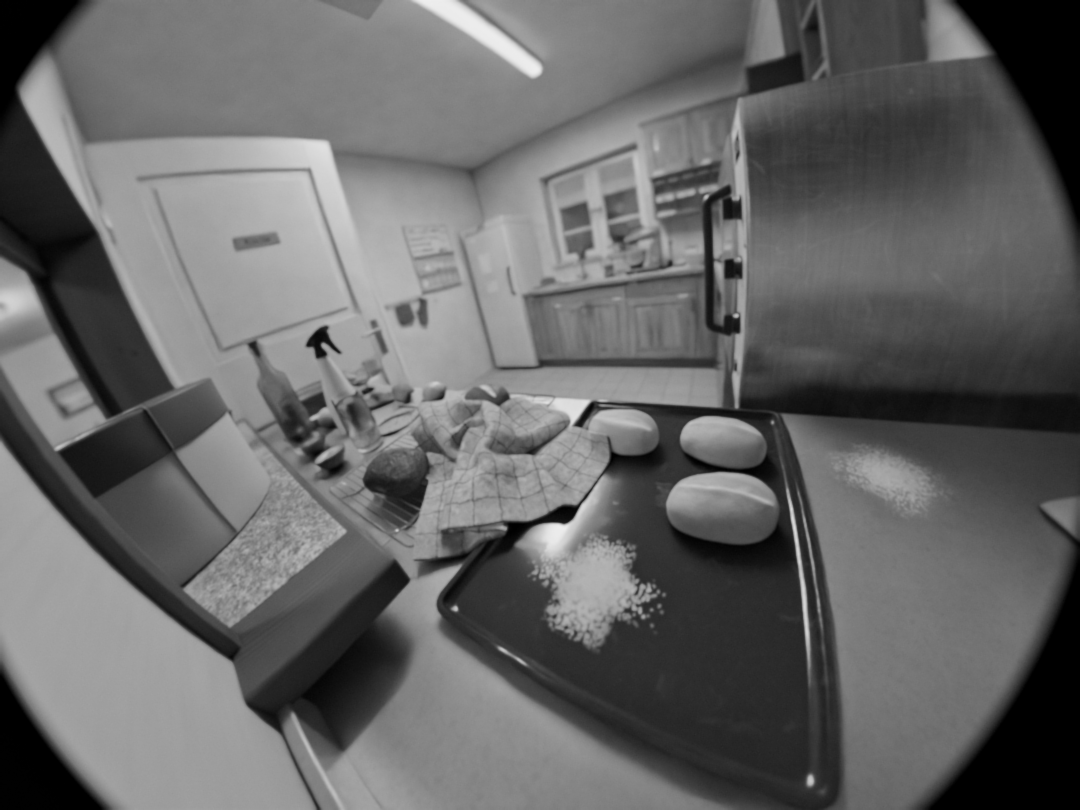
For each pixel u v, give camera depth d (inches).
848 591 6.42
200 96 35.61
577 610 8.77
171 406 9.58
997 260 7.12
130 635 3.43
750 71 27.84
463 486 13.90
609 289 98.93
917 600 5.21
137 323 22.48
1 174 7.18
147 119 33.27
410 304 105.67
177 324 30.43
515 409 21.64
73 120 21.08
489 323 135.14
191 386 10.97
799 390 15.82
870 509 8.27
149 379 23.86
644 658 6.94
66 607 2.48
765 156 11.68
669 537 10.36
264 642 6.53
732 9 41.63
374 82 52.58
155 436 8.68
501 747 5.74
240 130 49.75
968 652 3.54
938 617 4.57
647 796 4.19
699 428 13.51
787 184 11.73
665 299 89.93
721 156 68.69
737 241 18.49
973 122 5.68
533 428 19.33
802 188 11.41
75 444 6.11
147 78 26.29
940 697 3.24
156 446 8.65
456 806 4.60
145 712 2.55
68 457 5.89
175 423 9.62
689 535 10.16
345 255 49.75
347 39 38.34
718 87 66.78
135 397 22.78
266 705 5.35
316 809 3.70
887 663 4.46
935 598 4.97
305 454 25.91
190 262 30.88
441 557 11.80
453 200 119.97
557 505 12.59
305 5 28.60
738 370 18.94
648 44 55.26
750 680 5.55
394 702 7.09
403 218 100.92
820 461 11.16
